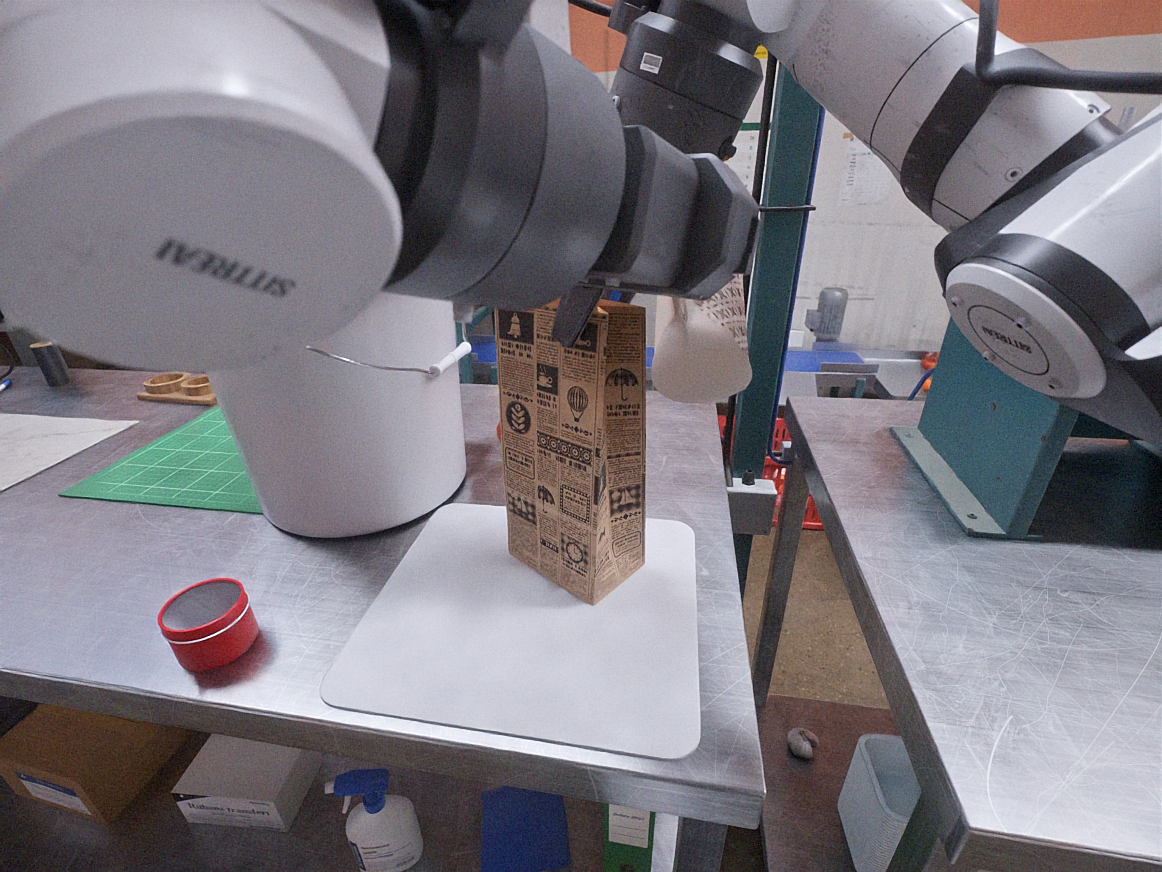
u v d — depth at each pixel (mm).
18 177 70
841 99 290
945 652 465
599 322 421
